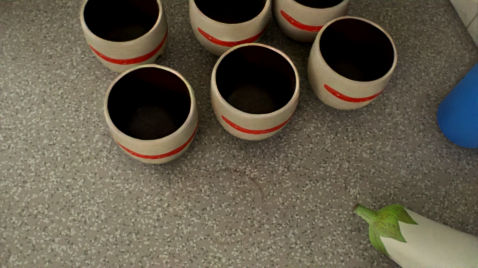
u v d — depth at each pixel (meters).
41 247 0.447
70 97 0.516
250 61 0.489
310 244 0.462
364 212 0.444
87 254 0.447
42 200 0.467
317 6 0.569
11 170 0.478
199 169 0.489
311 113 0.522
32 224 0.456
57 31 0.552
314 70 0.474
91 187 0.475
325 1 0.563
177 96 0.486
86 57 0.539
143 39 0.459
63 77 0.526
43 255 0.444
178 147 0.437
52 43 0.545
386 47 0.484
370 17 0.583
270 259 0.454
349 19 0.482
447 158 0.508
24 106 0.509
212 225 0.465
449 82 0.549
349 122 0.520
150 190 0.477
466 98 0.456
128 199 0.472
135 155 0.438
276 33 0.565
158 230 0.460
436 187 0.493
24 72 0.527
